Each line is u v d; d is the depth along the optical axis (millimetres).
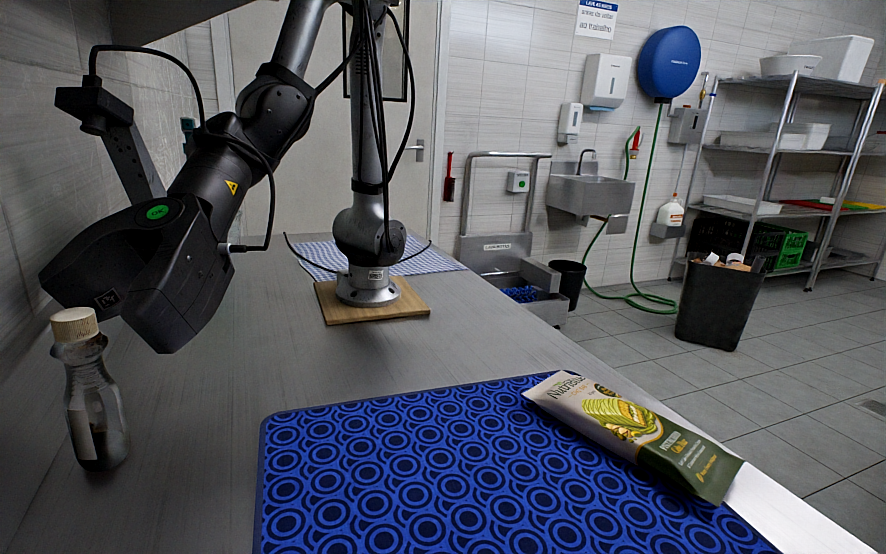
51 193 457
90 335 331
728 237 3706
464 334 631
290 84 514
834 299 3521
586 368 560
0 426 300
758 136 3125
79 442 344
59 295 362
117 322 573
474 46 2468
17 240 381
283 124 508
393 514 336
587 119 2918
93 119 339
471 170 2705
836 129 4005
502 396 488
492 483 370
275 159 505
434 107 2489
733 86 3337
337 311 660
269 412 445
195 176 430
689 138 3211
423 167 2577
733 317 2496
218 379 494
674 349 2562
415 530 324
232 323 625
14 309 367
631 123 3072
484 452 404
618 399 450
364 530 322
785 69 3008
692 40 2838
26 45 430
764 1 3190
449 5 2335
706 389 2178
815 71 3187
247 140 493
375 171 644
